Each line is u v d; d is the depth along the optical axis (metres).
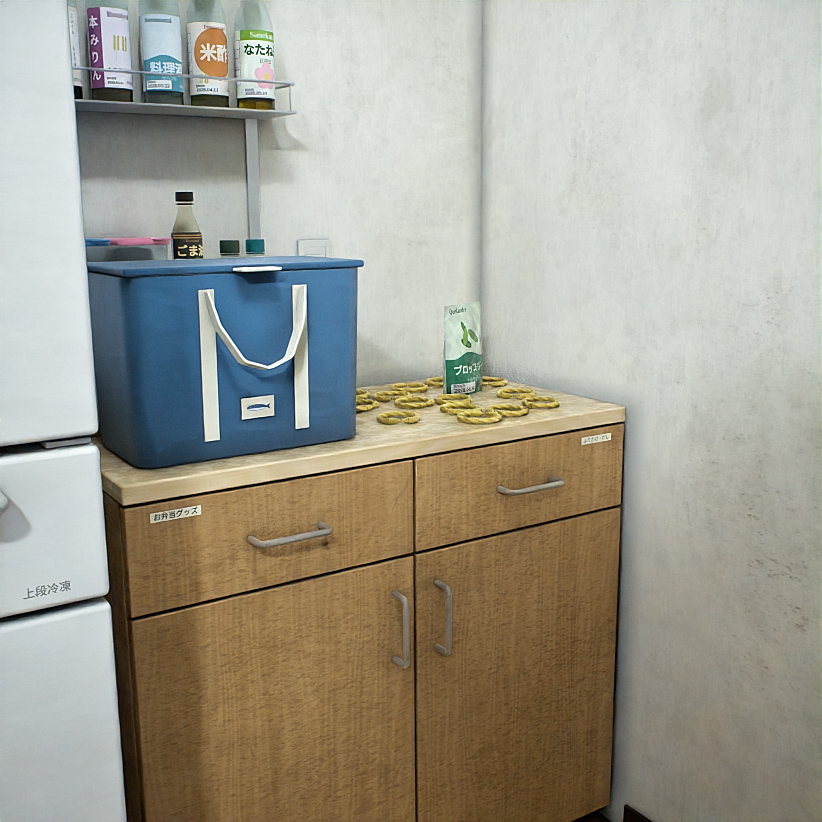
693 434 1.756
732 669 1.744
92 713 1.080
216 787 1.488
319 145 1.954
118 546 1.373
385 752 1.660
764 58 1.545
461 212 2.172
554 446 1.760
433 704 1.702
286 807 1.566
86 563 1.048
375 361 2.111
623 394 1.892
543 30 1.961
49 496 1.015
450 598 1.629
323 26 1.917
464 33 2.099
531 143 2.030
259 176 1.895
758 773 1.722
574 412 1.791
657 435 1.830
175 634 1.409
